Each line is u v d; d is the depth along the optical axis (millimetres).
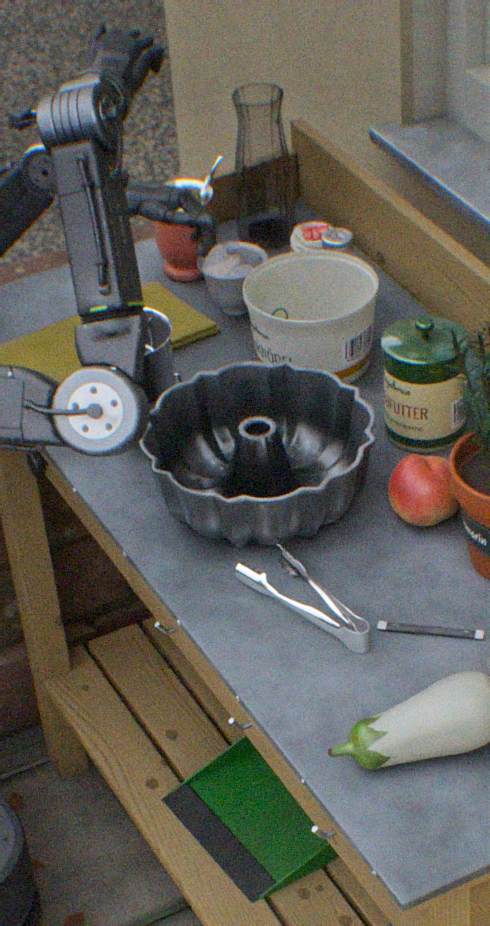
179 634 2215
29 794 3078
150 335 2306
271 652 2001
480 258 2542
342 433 2212
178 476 2208
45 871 2955
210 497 2048
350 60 2664
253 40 2920
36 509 2741
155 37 5125
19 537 2756
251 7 2884
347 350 2309
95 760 2820
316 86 2787
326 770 1871
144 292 2509
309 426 2242
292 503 2054
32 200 2325
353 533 2139
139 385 2022
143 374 2231
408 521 2118
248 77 2986
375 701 1939
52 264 2869
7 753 3148
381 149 2592
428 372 2161
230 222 2654
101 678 2941
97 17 5235
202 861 2657
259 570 2100
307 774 1869
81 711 2889
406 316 2458
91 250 1947
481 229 2512
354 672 1972
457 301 2388
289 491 2161
